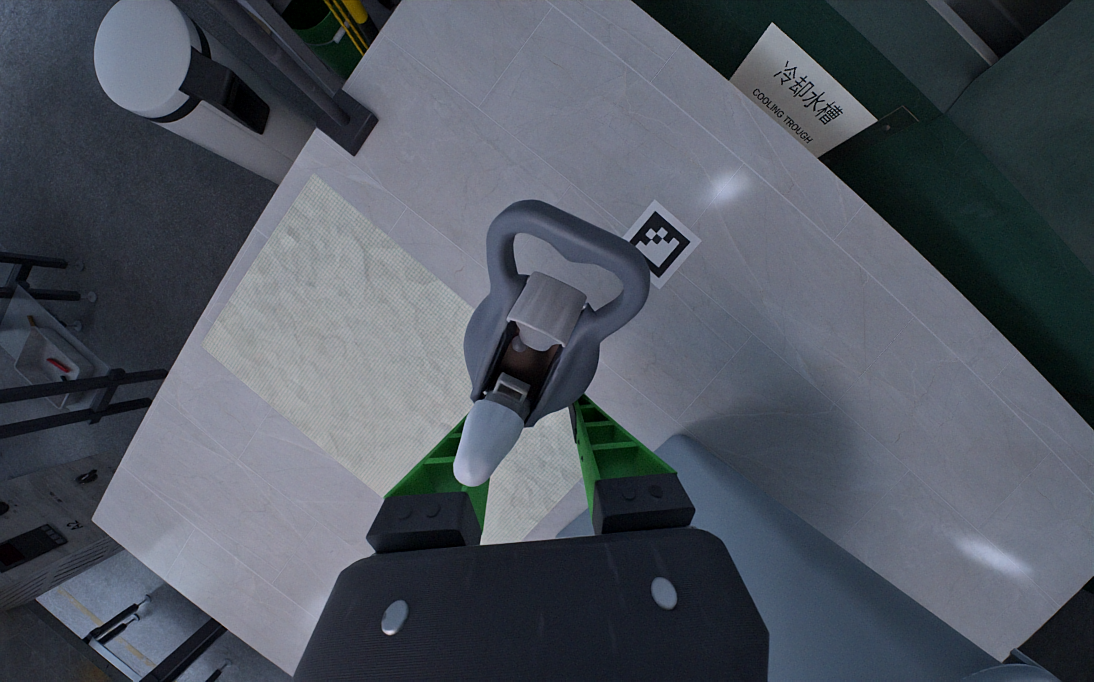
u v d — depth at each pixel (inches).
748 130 11.94
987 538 13.42
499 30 11.88
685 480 10.27
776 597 5.54
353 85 12.33
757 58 12.82
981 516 13.31
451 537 3.04
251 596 15.34
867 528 13.59
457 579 2.39
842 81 11.43
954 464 13.09
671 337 12.98
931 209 12.84
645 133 12.11
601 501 3.18
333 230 13.02
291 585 15.14
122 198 47.29
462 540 3.09
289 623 15.42
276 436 14.23
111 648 58.11
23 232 48.68
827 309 12.58
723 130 11.98
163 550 15.28
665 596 2.16
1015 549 13.43
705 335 12.91
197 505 14.86
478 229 12.79
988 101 9.87
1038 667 3.15
